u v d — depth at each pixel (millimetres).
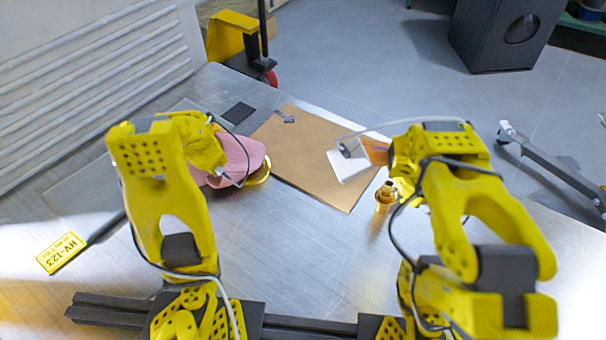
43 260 519
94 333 454
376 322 418
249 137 675
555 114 1898
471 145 291
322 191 586
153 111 740
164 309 418
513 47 2009
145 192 301
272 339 415
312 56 2328
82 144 681
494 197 251
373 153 368
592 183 1467
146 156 282
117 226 558
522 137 1642
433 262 327
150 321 426
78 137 690
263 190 597
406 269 308
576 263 498
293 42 2449
